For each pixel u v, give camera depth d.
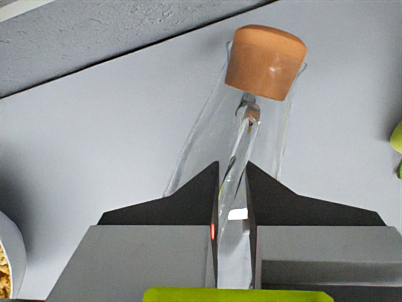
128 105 0.258
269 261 0.063
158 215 0.083
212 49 0.243
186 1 0.196
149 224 0.080
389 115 0.234
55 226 0.284
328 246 0.065
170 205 0.088
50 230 0.285
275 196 0.090
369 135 0.238
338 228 0.070
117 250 0.069
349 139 0.240
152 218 0.082
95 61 0.263
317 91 0.238
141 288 0.059
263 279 0.067
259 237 0.069
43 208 0.282
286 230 0.070
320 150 0.244
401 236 0.066
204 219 0.080
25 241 0.290
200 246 0.068
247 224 0.103
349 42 0.230
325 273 0.064
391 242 0.065
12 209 0.287
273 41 0.147
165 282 0.060
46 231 0.285
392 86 0.231
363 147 0.240
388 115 0.234
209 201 0.089
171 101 0.253
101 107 0.261
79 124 0.266
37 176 0.278
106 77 0.257
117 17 0.190
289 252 0.064
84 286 0.061
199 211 0.083
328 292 0.065
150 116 0.257
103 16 0.182
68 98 0.264
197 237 0.071
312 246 0.065
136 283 0.060
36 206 0.283
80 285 0.061
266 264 0.064
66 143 0.270
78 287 0.061
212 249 0.080
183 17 0.222
